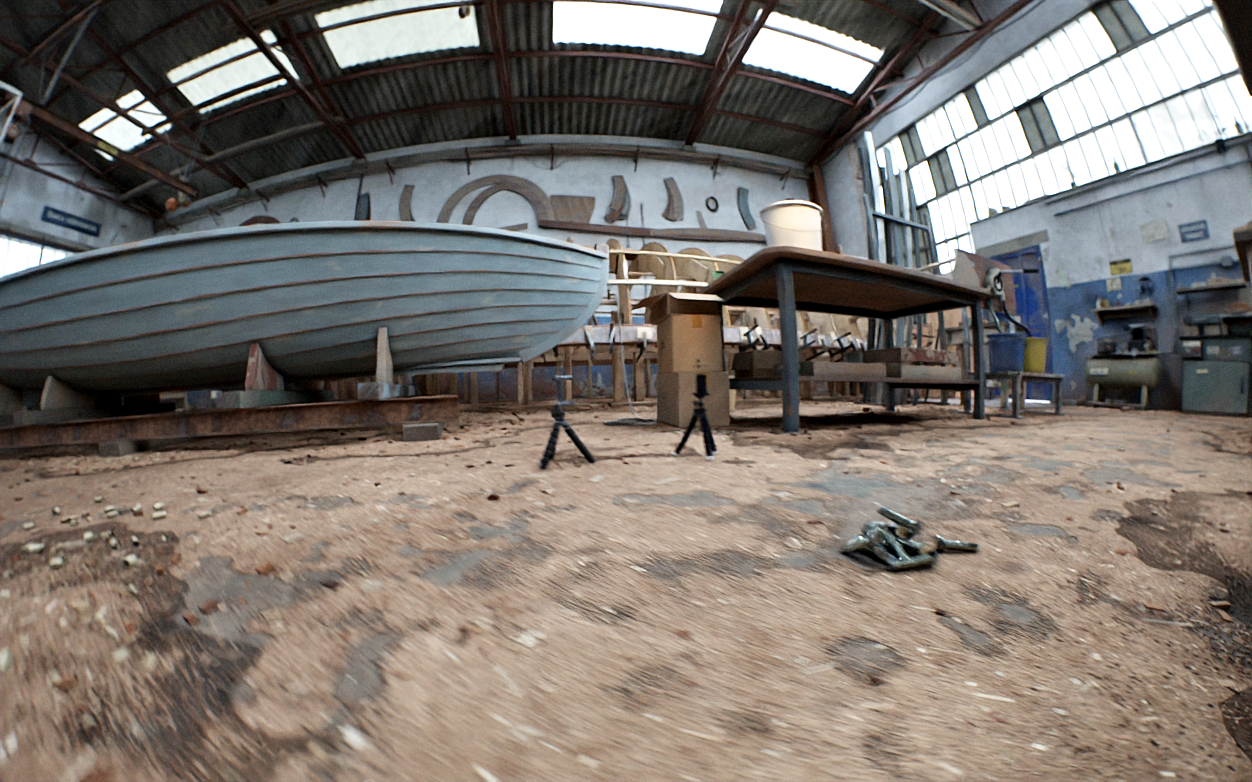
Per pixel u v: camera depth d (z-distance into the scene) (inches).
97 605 6.41
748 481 30.82
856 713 6.60
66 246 114.15
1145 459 20.22
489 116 226.80
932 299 69.12
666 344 77.43
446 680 8.66
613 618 12.42
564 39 164.73
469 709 7.63
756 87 202.91
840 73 176.19
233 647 7.70
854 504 22.68
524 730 7.09
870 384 115.85
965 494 21.34
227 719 5.01
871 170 101.06
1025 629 7.35
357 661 8.76
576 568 16.53
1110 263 79.17
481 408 135.66
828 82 186.69
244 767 3.94
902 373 62.06
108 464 28.23
